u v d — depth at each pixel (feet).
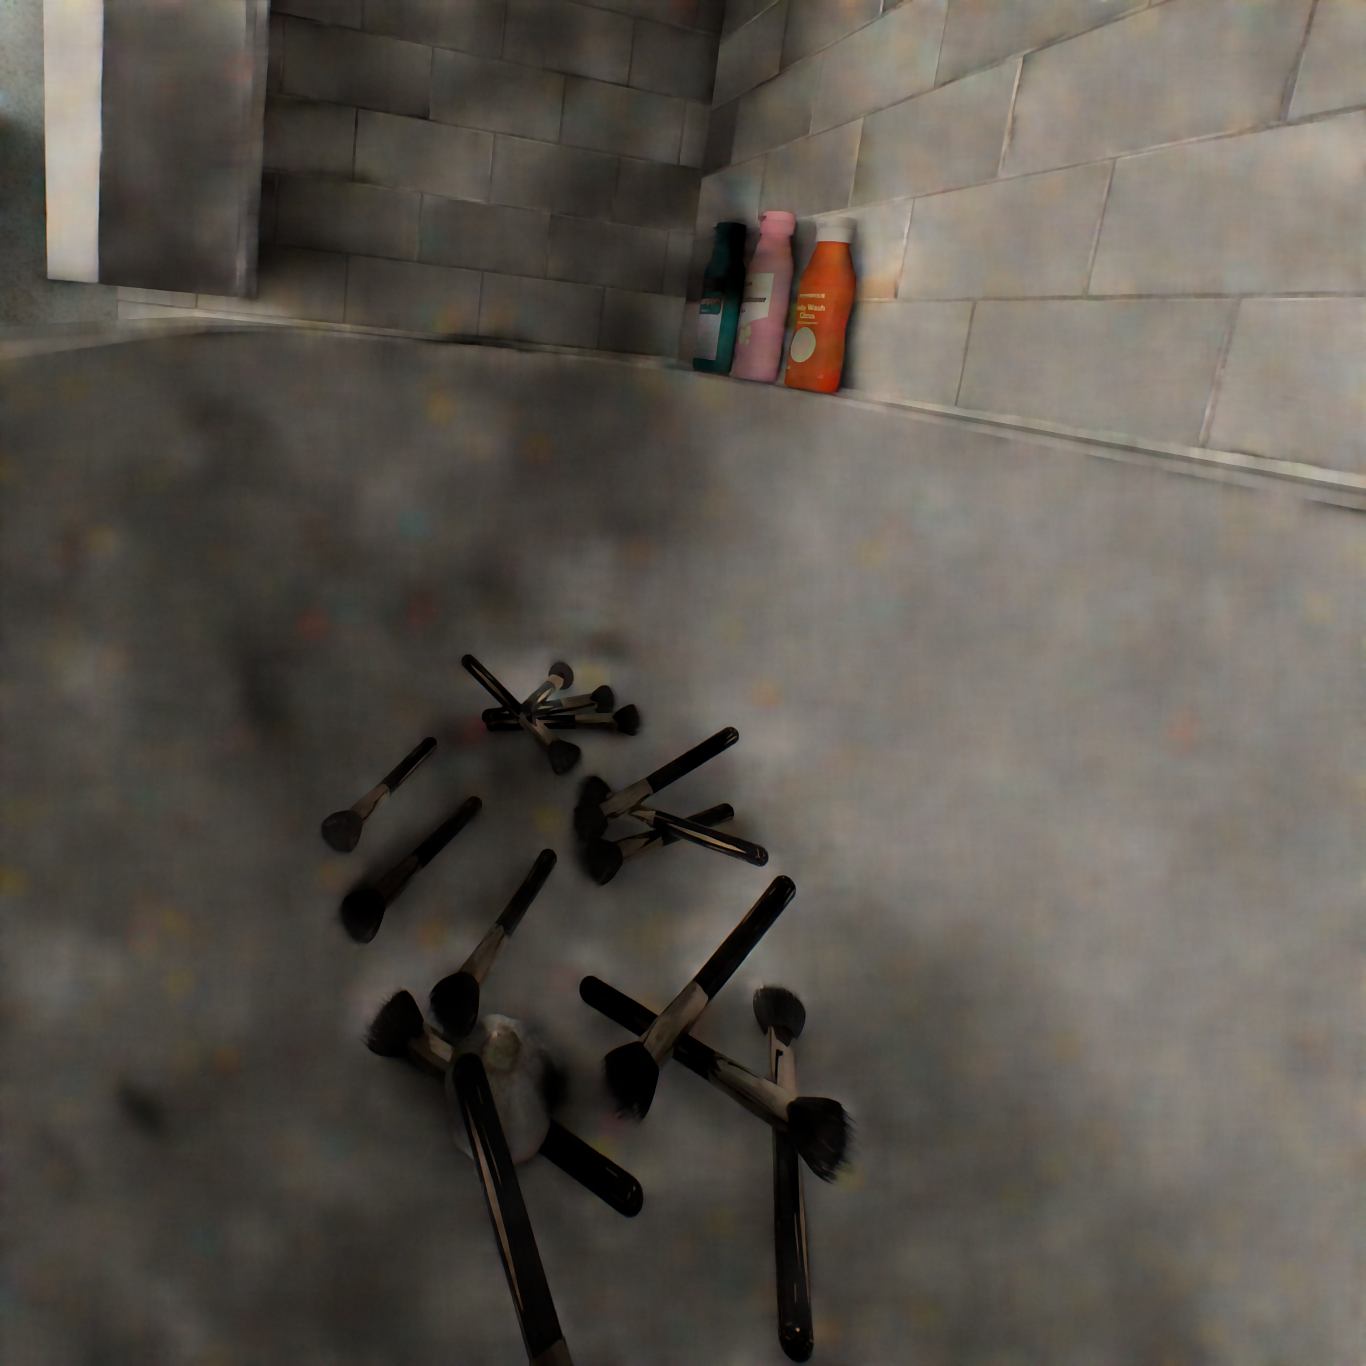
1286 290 1.388
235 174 2.089
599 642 3.110
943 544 1.842
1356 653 1.086
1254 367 1.432
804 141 2.968
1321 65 1.358
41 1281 0.948
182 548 2.122
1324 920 1.080
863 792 1.936
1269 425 1.403
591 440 3.515
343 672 2.662
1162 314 1.601
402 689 2.603
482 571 3.341
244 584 2.654
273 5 3.204
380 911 1.560
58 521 1.311
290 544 2.999
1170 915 1.260
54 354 1.317
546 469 3.519
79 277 1.715
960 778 1.690
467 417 3.432
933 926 1.639
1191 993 1.210
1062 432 1.785
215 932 1.525
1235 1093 1.131
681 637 2.901
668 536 3.143
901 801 1.824
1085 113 1.803
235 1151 1.148
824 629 2.220
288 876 1.707
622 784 2.202
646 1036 1.306
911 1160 1.244
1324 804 1.099
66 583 1.347
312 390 3.140
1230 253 1.482
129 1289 0.970
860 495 2.154
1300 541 1.166
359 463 3.276
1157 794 1.312
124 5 1.834
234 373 2.636
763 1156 1.229
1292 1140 1.063
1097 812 1.401
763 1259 1.090
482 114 3.515
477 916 1.660
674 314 3.959
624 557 3.324
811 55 2.966
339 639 2.882
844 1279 1.076
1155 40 1.652
